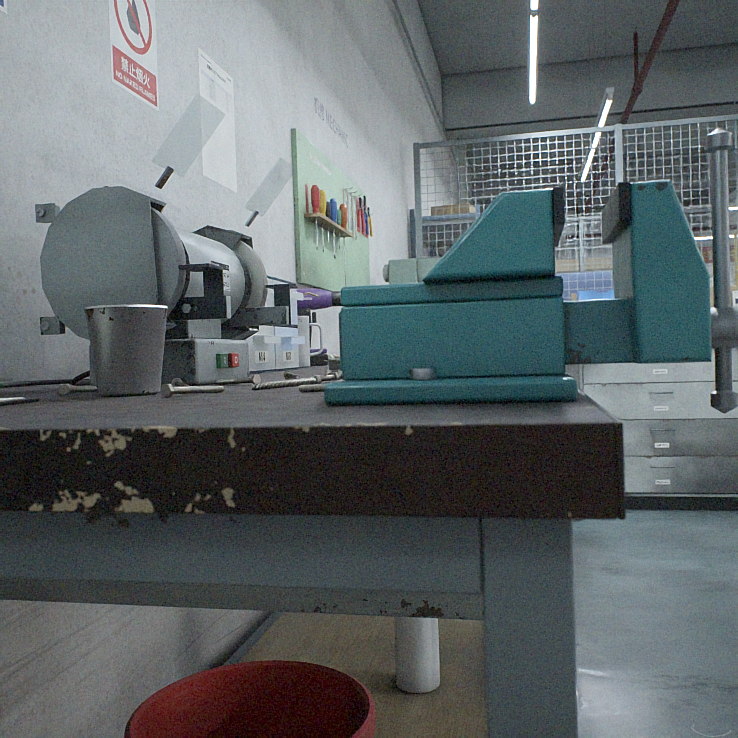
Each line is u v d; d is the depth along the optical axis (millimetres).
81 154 1266
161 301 804
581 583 2764
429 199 5941
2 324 1064
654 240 424
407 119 4908
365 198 3371
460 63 6804
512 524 332
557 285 452
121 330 649
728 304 460
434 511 319
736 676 1956
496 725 336
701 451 3842
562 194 434
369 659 1655
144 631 1427
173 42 1614
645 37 6361
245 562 359
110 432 350
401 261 2964
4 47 1084
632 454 3913
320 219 2527
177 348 861
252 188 2062
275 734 973
